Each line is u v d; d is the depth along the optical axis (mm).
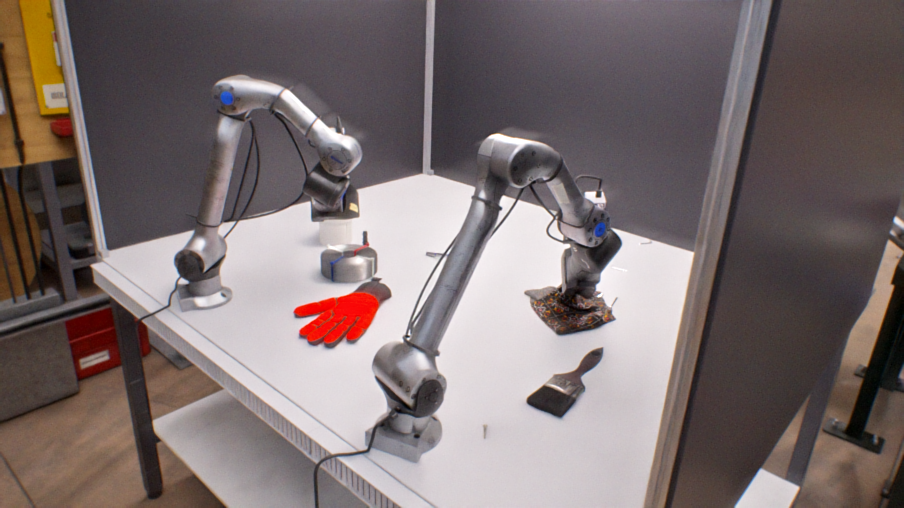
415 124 2239
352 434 967
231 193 1773
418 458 917
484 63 2044
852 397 2434
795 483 1646
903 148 1157
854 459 2098
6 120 1792
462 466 913
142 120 1536
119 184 1538
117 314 1576
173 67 1556
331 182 1205
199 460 1636
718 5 1527
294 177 1917
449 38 2116
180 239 1653
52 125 1856
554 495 868
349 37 1924
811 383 1100
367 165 2124
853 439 2183
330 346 1185
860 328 2964
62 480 1855
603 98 1794
